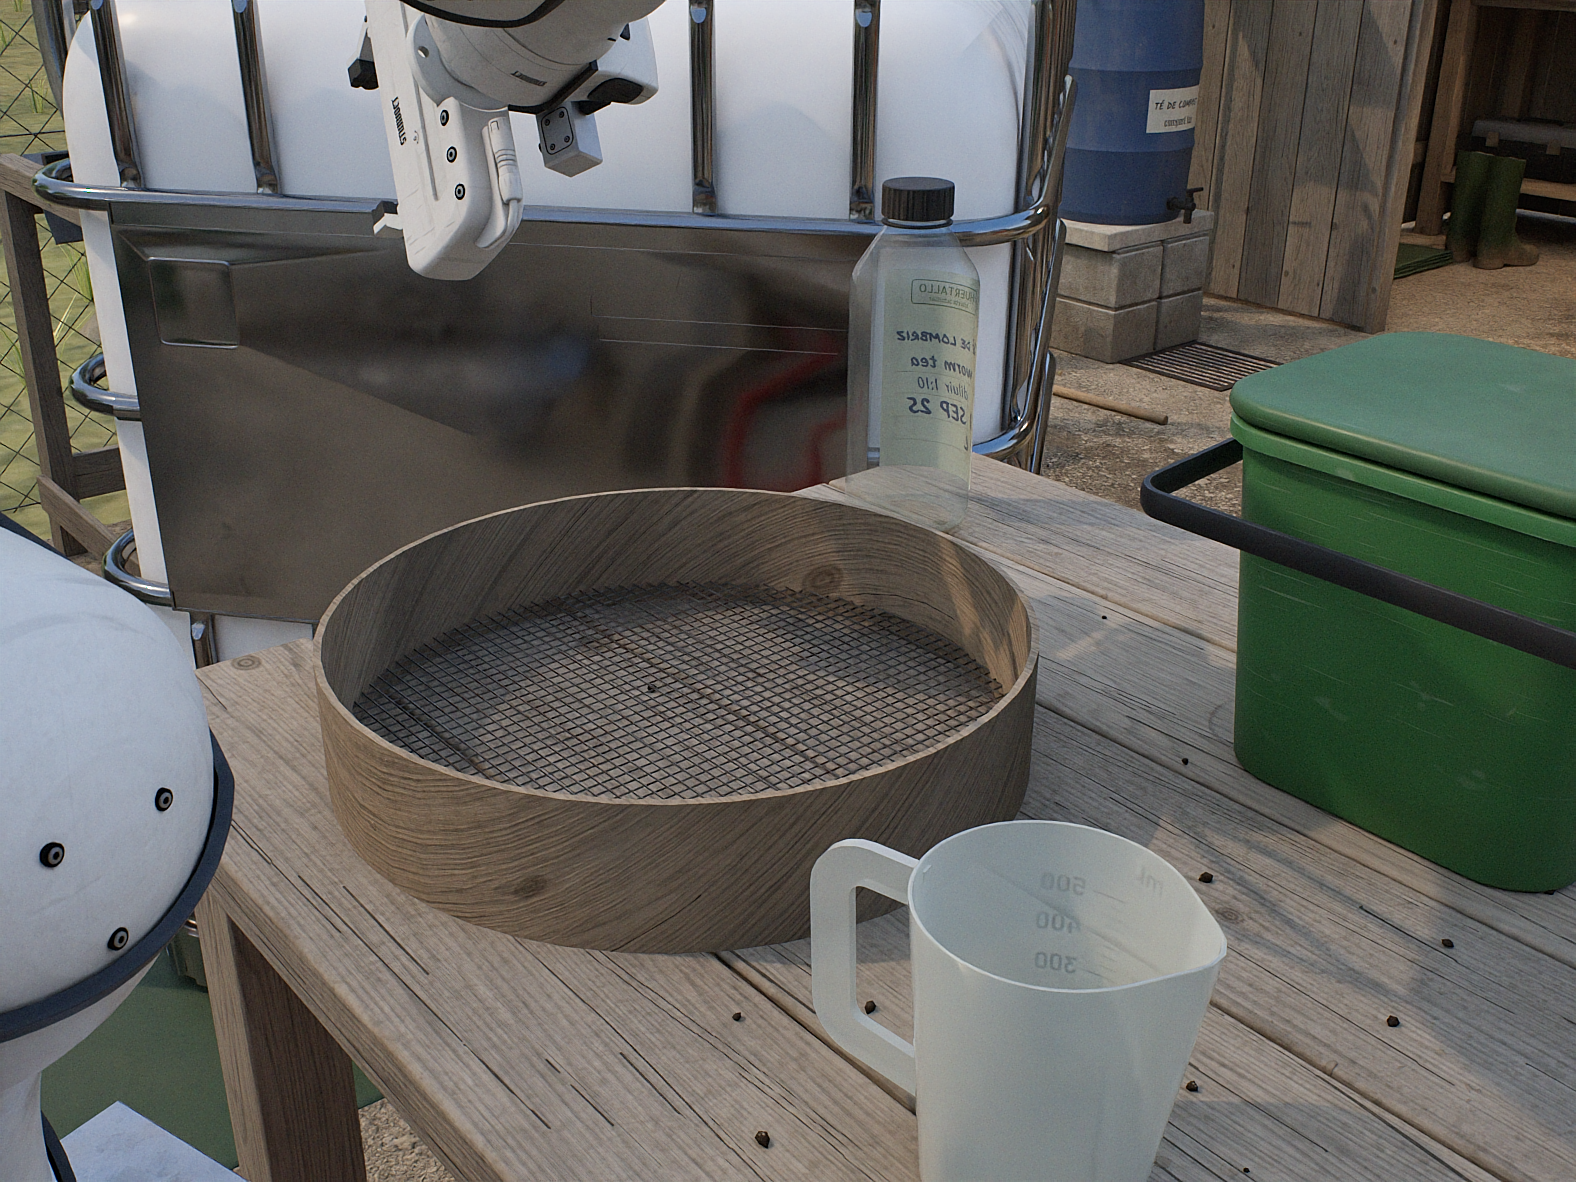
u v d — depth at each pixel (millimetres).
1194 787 818
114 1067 1826
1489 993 669
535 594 992
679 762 818
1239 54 4764
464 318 1507
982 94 1423
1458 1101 611
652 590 1021
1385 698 745
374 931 707
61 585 275
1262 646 793
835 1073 624
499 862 690
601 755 820
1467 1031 647
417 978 677
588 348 1495
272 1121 942
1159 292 4463
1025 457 1848
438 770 687
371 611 885
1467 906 725
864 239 1404
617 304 1473
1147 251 4349
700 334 1468
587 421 1525
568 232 1455
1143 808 800
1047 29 1452
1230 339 4638
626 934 689
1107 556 1092
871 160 1391
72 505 2959
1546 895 733
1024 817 792
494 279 1486
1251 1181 573
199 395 1598
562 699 904
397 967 684
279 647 963
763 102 1413
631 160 1452
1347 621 748
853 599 994
